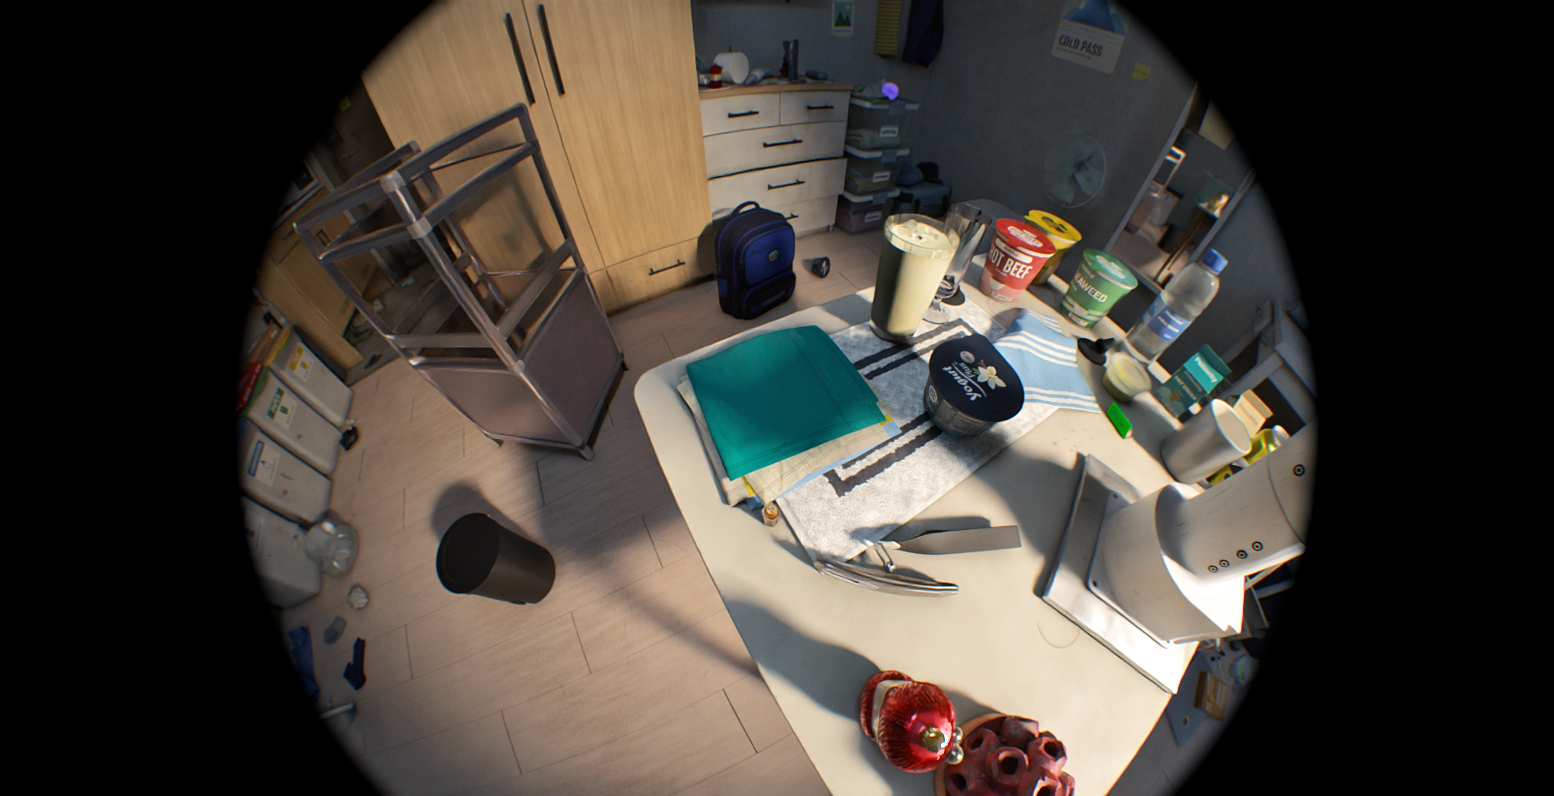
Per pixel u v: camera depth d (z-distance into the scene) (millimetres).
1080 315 461
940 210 2121
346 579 816
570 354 966
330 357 1304
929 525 308
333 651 668
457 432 1186
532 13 557
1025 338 413
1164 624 207
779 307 1568
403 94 516
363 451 1118
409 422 1209
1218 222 822
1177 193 928
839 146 1529
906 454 344
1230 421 277
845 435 343
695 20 1091
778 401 357
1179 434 318
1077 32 932
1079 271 436
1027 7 1031
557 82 742
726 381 370
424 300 767
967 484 330
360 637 721
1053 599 256
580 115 853
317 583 765
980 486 329
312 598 746
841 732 217
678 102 969
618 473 1113
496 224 956
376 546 902
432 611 816
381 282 1821
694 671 805
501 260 1054
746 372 377
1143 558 218
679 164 1149
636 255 1350
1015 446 354
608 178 1059
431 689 688
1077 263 1611
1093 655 232
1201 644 721
